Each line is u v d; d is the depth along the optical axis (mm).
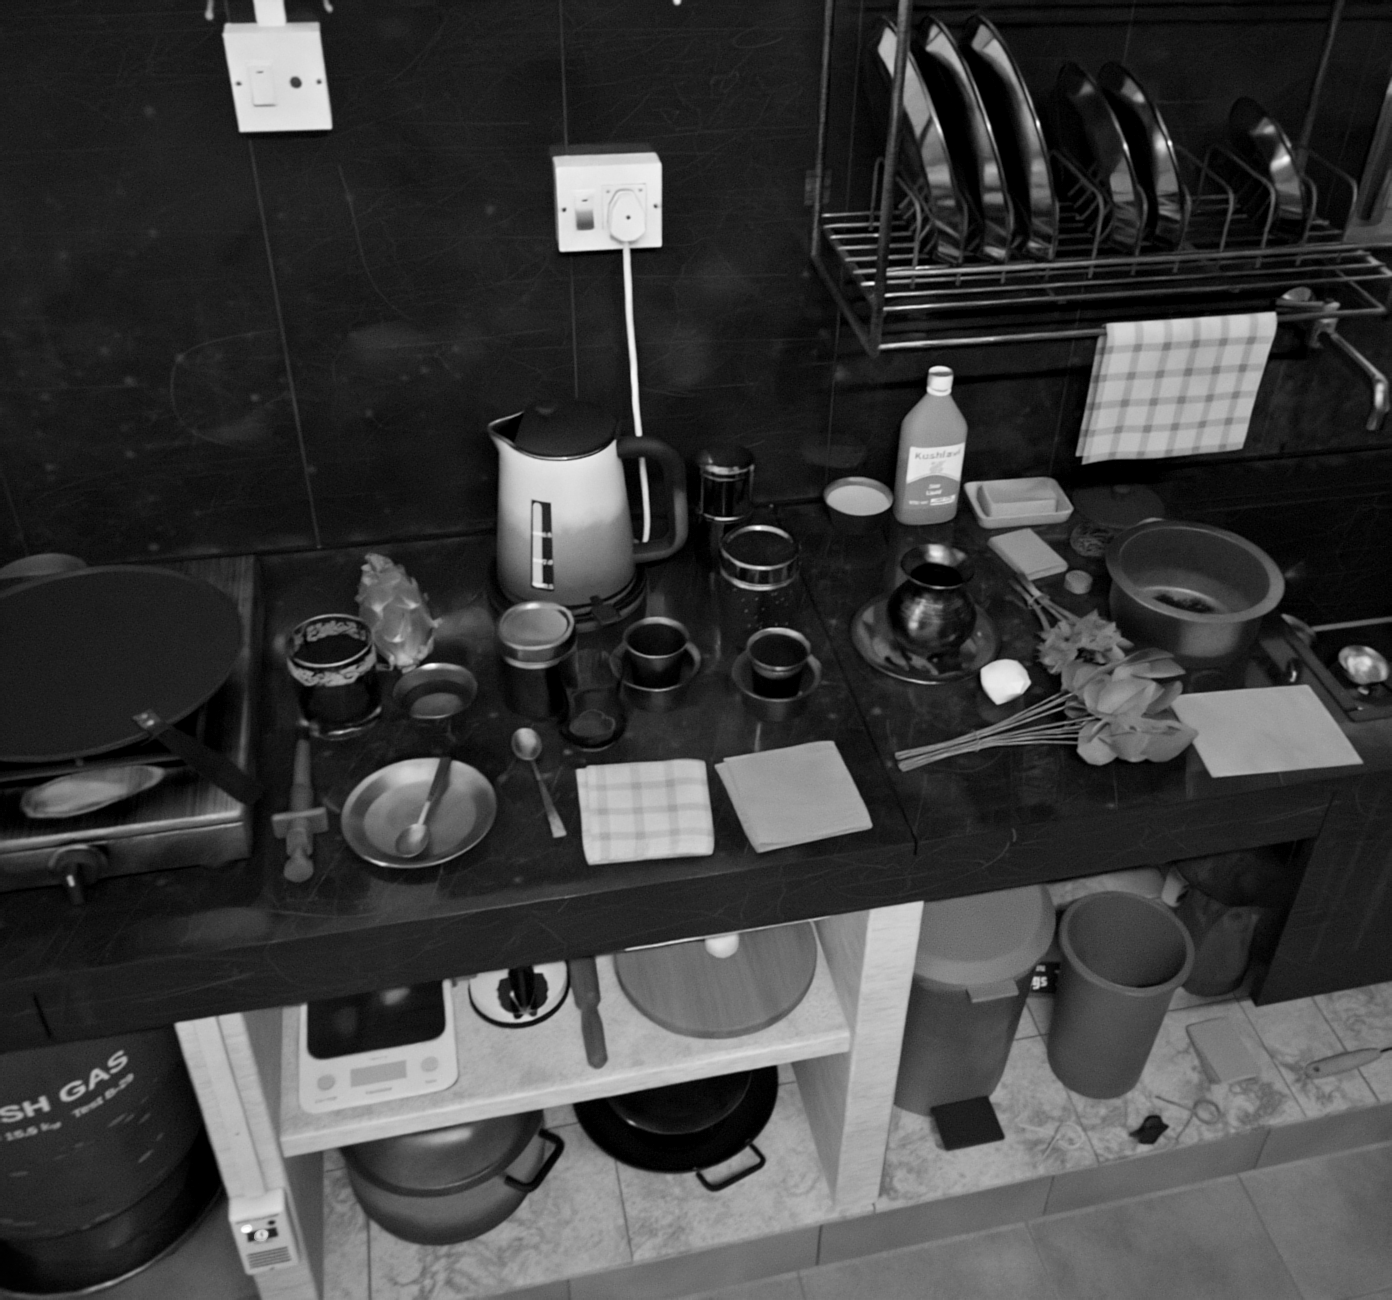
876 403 1830
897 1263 1894
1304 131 1748
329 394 1640
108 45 1379
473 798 1433
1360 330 1955
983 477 1941
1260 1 1644
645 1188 1839
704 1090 1848
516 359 1672
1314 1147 2033
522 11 1454
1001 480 1921
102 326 1532
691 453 1805
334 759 1468
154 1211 1800
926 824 1442
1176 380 1607
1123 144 1463
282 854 1364
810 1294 1855
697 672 1539
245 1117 1437
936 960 1750
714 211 1628
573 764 1482
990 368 1842
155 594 1436
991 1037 1846
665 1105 1828
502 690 1539
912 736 1544
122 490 1645
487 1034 1619
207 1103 1422
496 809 1409
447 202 1547
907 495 1836
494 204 1560
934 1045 1839
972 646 1671
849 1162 1775
